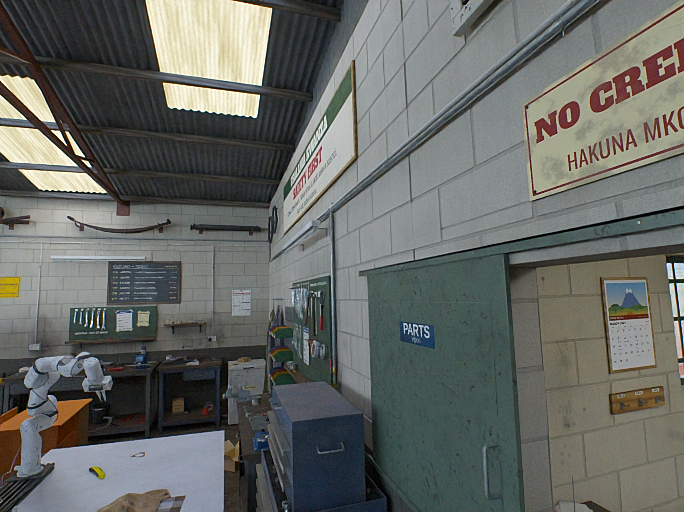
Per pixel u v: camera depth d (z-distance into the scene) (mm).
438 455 1215
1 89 2470
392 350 1562
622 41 669
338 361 2388
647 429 1712
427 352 1292
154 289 5644
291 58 3240
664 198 612
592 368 1653
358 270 2044
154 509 1778
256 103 3770
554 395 1569
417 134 1389
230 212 6140
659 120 610
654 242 627
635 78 647
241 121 4045
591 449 1597
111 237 5565
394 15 1635
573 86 767
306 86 3577
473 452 1044
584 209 758
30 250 5224
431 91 1332
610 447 1631
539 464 1037
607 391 1663
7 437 2976
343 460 1564
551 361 1585
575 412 1593
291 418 1560
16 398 4969
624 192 677
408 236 1488
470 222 1113
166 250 5777
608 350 1683
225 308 5937
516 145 940
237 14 2770
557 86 805
